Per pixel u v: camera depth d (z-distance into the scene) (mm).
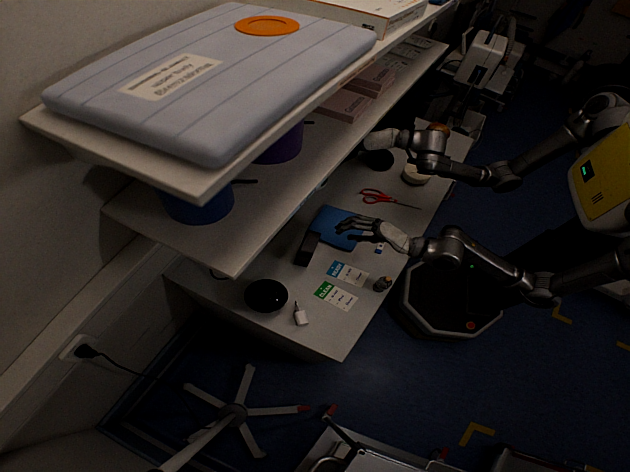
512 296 1294
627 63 2645
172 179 311
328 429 1263
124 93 327
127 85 335
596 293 1988
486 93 3127
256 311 935
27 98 350
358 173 1227
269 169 666
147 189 623
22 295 524
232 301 946
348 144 718
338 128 744
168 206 534
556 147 846
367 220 828
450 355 1740
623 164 615
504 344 1783
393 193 1188
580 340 1806
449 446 1472
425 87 3064
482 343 1783
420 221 1132
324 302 962
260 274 995
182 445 1404
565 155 2717
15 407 550
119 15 377
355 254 1050
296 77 354
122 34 403
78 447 900
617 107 667
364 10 458
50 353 589
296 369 1664
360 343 1756
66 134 339
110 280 685
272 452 1429
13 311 519
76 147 340
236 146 311
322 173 668
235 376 1623
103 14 357
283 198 630
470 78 1306
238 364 1658
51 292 591
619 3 2451
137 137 315
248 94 332
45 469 702
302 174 664
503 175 982
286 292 901
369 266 1031
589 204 715
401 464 762
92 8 340
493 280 1456
